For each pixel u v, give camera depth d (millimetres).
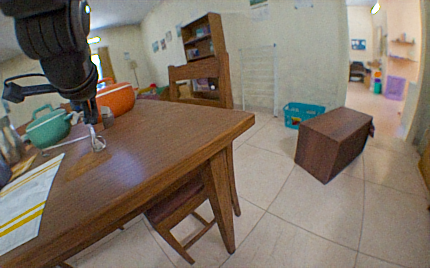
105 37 3339
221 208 399
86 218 111
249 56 2031
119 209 138
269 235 671
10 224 71
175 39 3024
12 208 98
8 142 252
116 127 382
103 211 124
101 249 636
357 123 827
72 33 78
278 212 791
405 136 869
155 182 169
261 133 1721
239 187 1049
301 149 1048
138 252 649
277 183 1006
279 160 1231
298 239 601
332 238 532
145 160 203
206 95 3080
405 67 1565
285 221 723
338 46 1149
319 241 548
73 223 102
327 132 818
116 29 3480
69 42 79
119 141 284
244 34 1908
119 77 4018
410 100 906
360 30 2970
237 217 823
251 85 2238
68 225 98
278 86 1924
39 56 71
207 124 287
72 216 110
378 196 602
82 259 541
